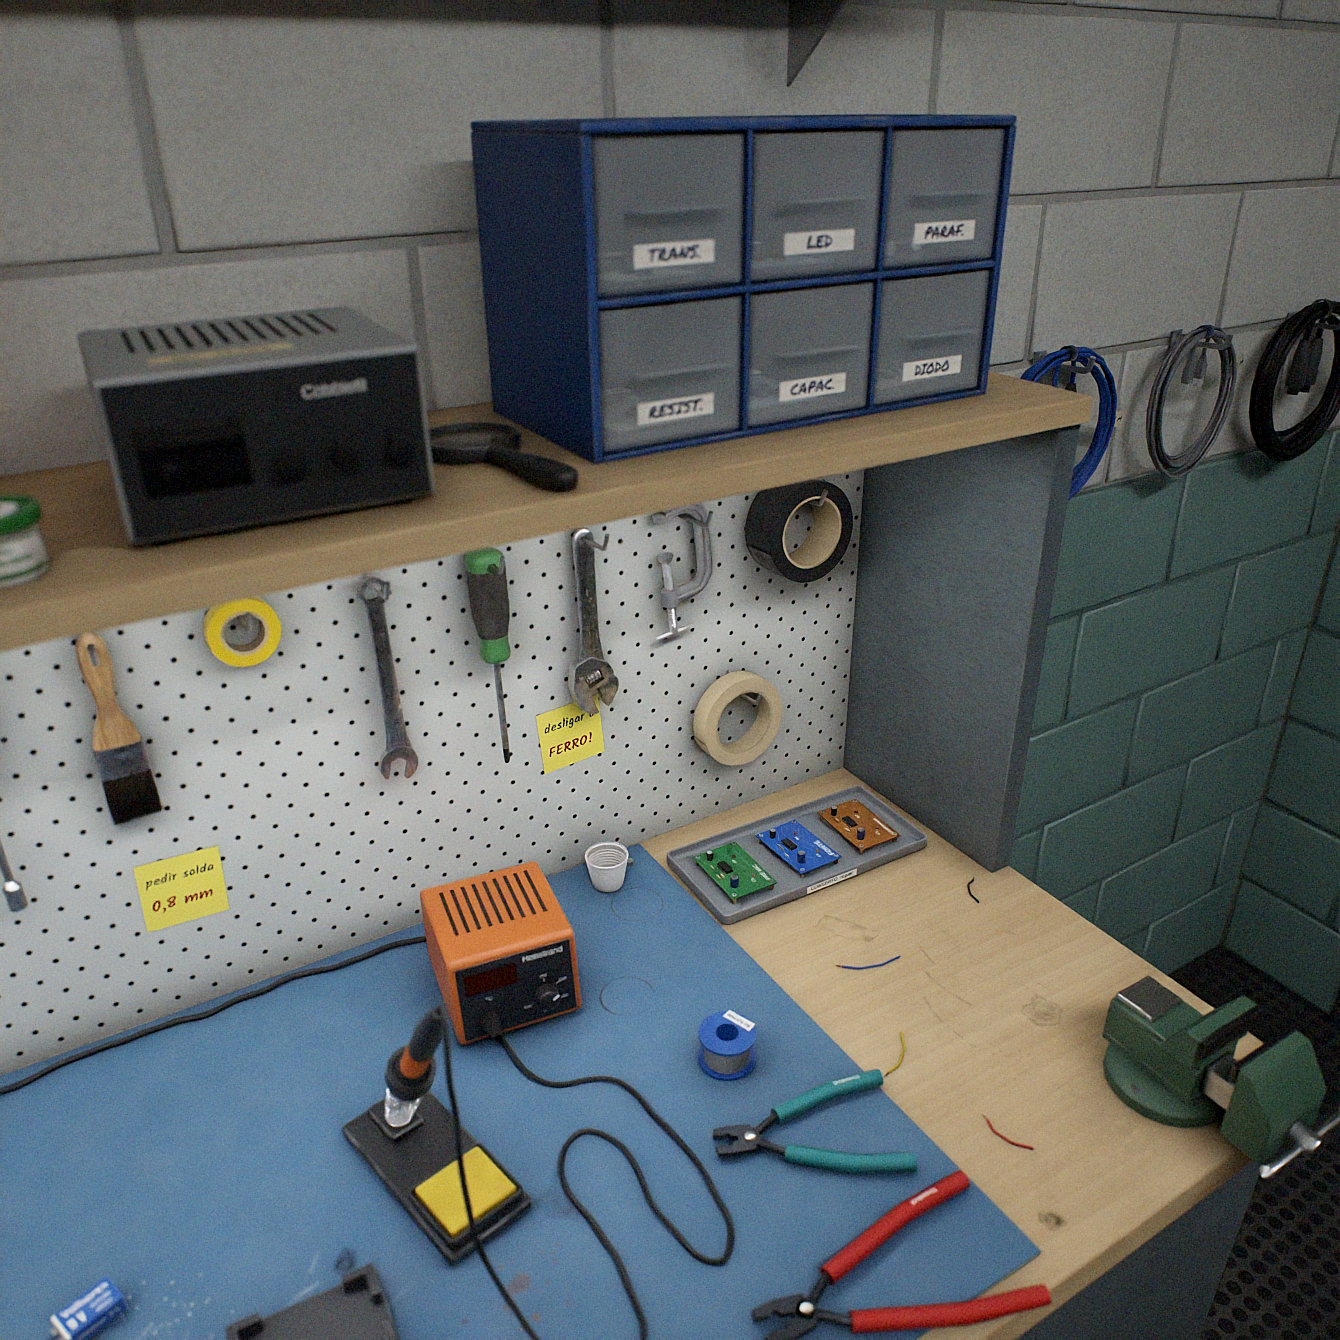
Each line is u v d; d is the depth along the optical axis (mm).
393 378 718
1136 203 1403
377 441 729
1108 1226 872
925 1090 998
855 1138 949
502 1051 1042
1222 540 1816
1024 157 1276
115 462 660
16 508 647
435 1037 806
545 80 959
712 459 857
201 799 1023
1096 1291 949
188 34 810
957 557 1198
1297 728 2173
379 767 1081
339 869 1132
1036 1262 846
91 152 807
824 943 1176
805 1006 1094
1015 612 1144
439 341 1001
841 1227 873
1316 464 1882
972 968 1138
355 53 873
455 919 1064
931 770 1326
